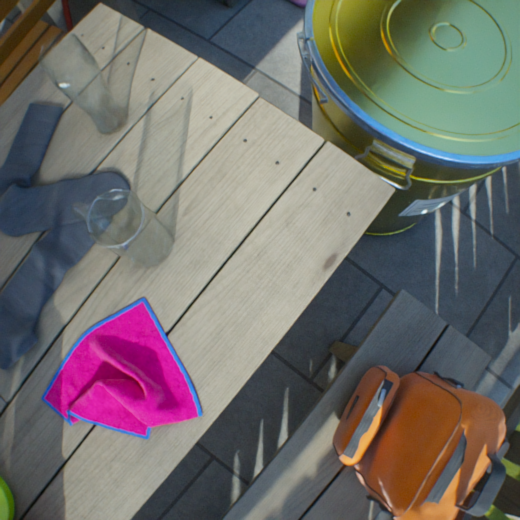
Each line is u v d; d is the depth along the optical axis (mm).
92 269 703
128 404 630
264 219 702
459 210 1445
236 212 707
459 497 535
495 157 674
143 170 729
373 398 743
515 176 1455
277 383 1381
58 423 662
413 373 829
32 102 771
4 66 1132
